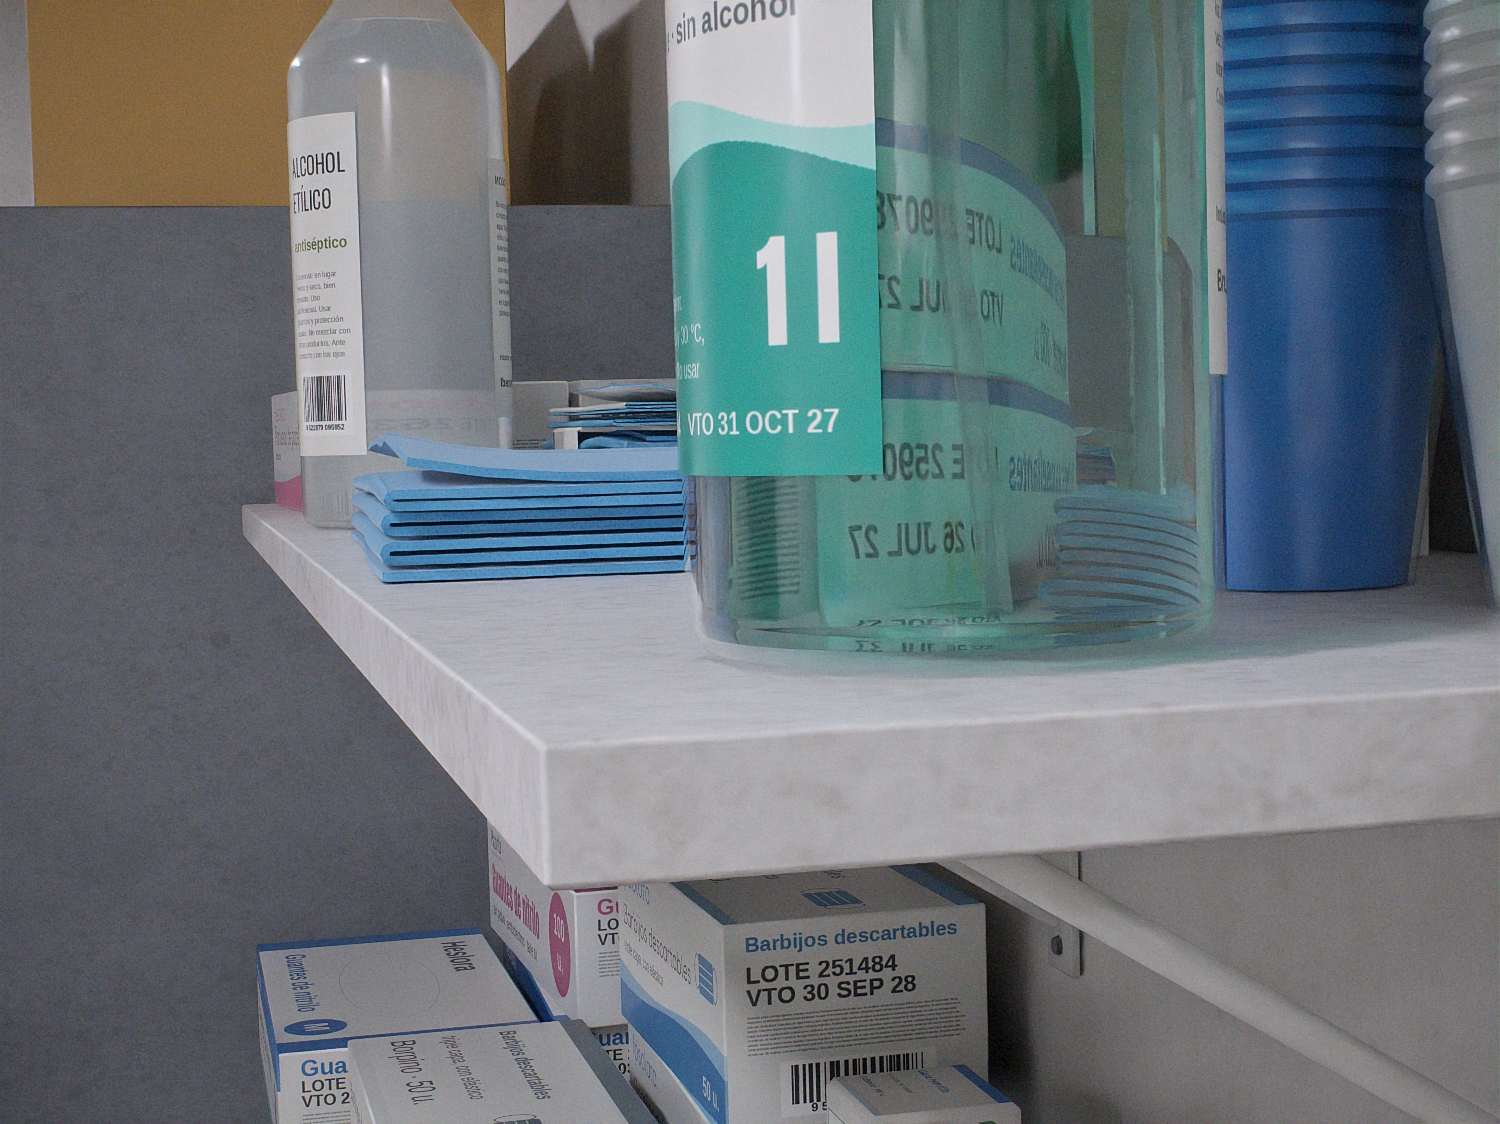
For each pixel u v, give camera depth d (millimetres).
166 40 1366
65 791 1312
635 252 1378
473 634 423
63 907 1315
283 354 1330
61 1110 1320
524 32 2025
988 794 287
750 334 337
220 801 1334
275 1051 1067
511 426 1072
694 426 352
